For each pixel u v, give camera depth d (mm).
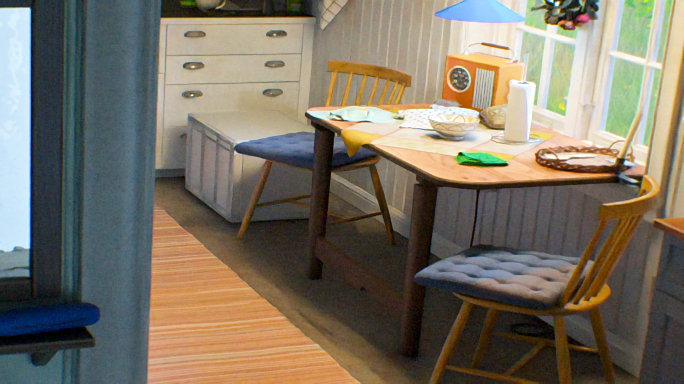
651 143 4392
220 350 4596
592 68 4882
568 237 4874
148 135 2074
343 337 4775
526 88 4750
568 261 4254
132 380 2216
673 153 4321
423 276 4115
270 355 4575
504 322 4992
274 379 4384
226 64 6572
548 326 4943
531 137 4902
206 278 5290
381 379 4436
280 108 6746
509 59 5224
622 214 3854
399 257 5669
